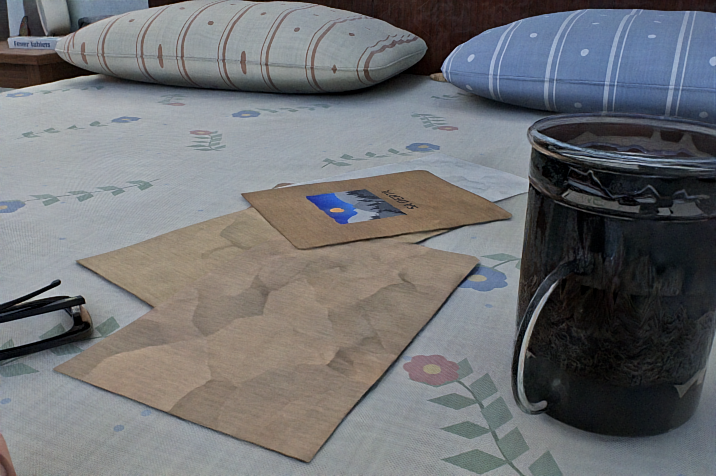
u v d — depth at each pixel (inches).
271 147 30.69
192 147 30.79
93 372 13.23
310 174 26.31
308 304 15.88
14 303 14.31
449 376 13.30
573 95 34.81
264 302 15.87
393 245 19.20
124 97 42.19
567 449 11.28
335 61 39.16
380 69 40.30
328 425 11.70
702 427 11.84
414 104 40.01
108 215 21.96
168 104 40.10
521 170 27.11
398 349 14.06
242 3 44.86
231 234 19.90
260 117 36.79
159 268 17.72
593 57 34.02
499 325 15.23
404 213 21.65
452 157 28.37
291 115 37.01
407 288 16.66
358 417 11.93
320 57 39.27
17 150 31.21
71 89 44.46
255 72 40.93
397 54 43.83
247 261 17.94
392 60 42.61
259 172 26.77
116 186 25.43
